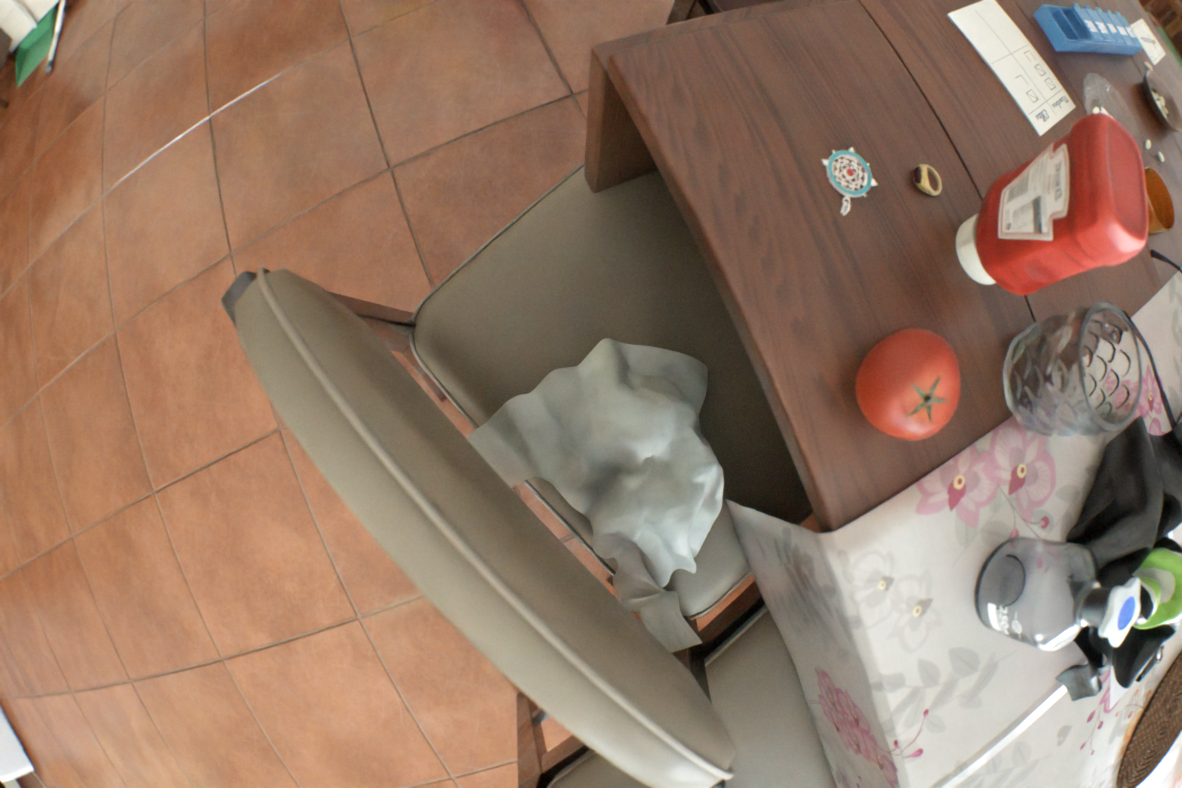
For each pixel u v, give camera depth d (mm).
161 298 1088
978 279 374
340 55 1169
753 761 601
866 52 397
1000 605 310
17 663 904
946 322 374
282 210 1122
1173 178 418
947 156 390
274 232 1115
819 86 390
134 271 1088
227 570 1030
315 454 258
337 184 1133
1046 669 348
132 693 961
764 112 384
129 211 1103
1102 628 220
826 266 373
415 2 1193
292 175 1131
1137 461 329
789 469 644
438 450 278
